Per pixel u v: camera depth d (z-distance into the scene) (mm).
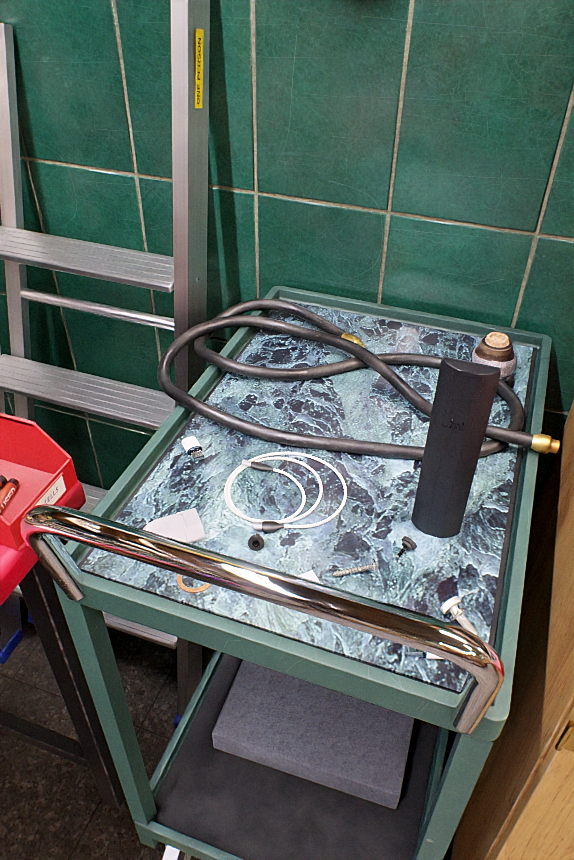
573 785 621
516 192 870
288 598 452
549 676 693
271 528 673
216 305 1144
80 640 694
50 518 500
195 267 943
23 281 1123
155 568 644
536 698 734
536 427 795
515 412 813
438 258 959
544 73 781
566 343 970
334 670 556
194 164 880
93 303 1091
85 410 1073
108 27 923
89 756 1095
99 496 1209
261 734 1061
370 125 883
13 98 999
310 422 817
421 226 940
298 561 653
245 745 1050
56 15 938
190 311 956
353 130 894
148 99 965
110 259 986
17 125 1020
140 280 946
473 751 564
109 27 923
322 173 943
